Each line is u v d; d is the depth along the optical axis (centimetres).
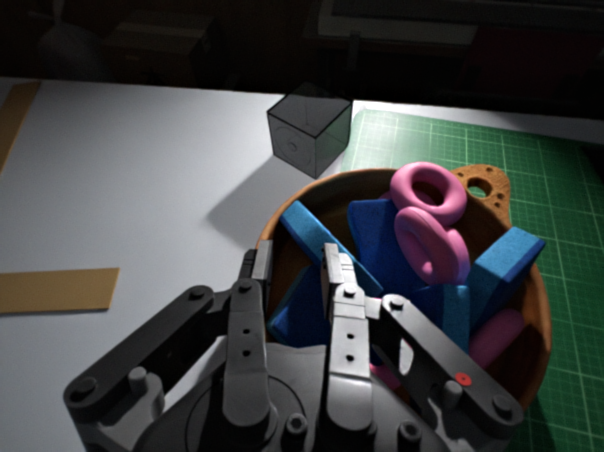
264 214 41.3
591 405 29.0
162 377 11.3
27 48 151.8
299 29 125.8
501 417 9.2
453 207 30.5
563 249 37.4
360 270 26.1
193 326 13.2
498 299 23.7
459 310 24.7
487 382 10.2
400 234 29.8
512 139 47.1
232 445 8.2
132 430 9.0
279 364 10.5
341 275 15.0
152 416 9.8
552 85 78.2
